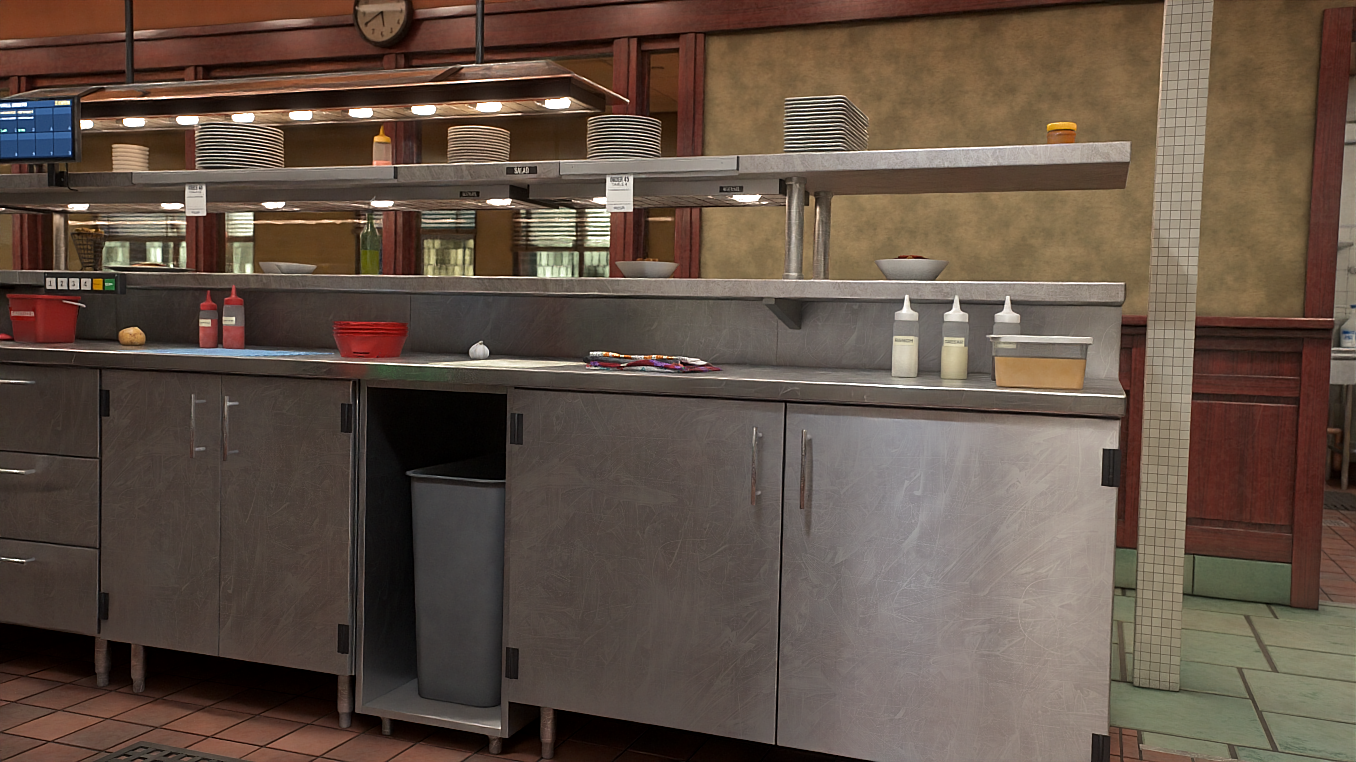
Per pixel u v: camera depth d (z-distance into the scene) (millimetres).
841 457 2224
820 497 2242
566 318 3289
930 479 2164
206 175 3531
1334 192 4156
